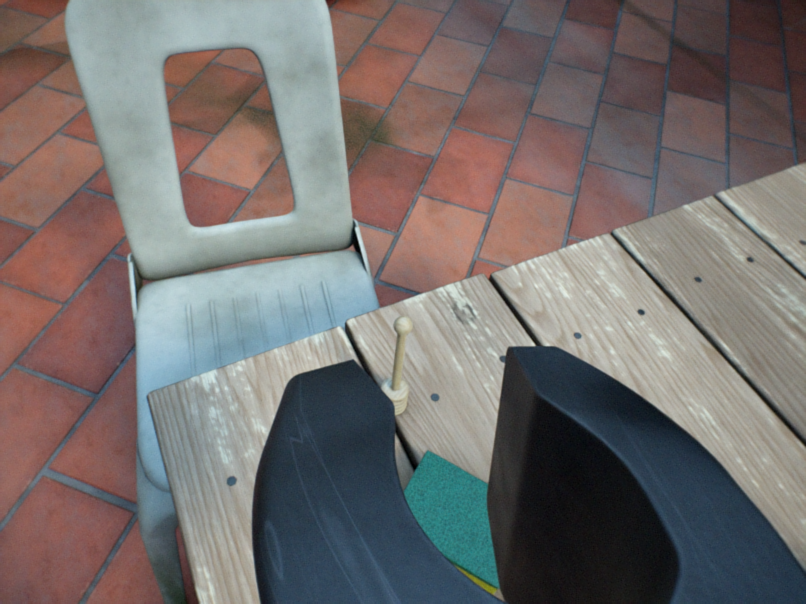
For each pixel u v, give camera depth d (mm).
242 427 431
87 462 1211
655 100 2146
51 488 1175
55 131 1831
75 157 1764
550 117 2042
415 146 1899
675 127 2053
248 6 764
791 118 2138
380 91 2070
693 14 2570
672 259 562
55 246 1551
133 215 889
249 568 374
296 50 811
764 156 1986
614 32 2435
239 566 374
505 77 2178
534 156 1907
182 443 421
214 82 2039
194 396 444
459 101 2064
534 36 2368
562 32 2401
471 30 2364
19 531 1123
